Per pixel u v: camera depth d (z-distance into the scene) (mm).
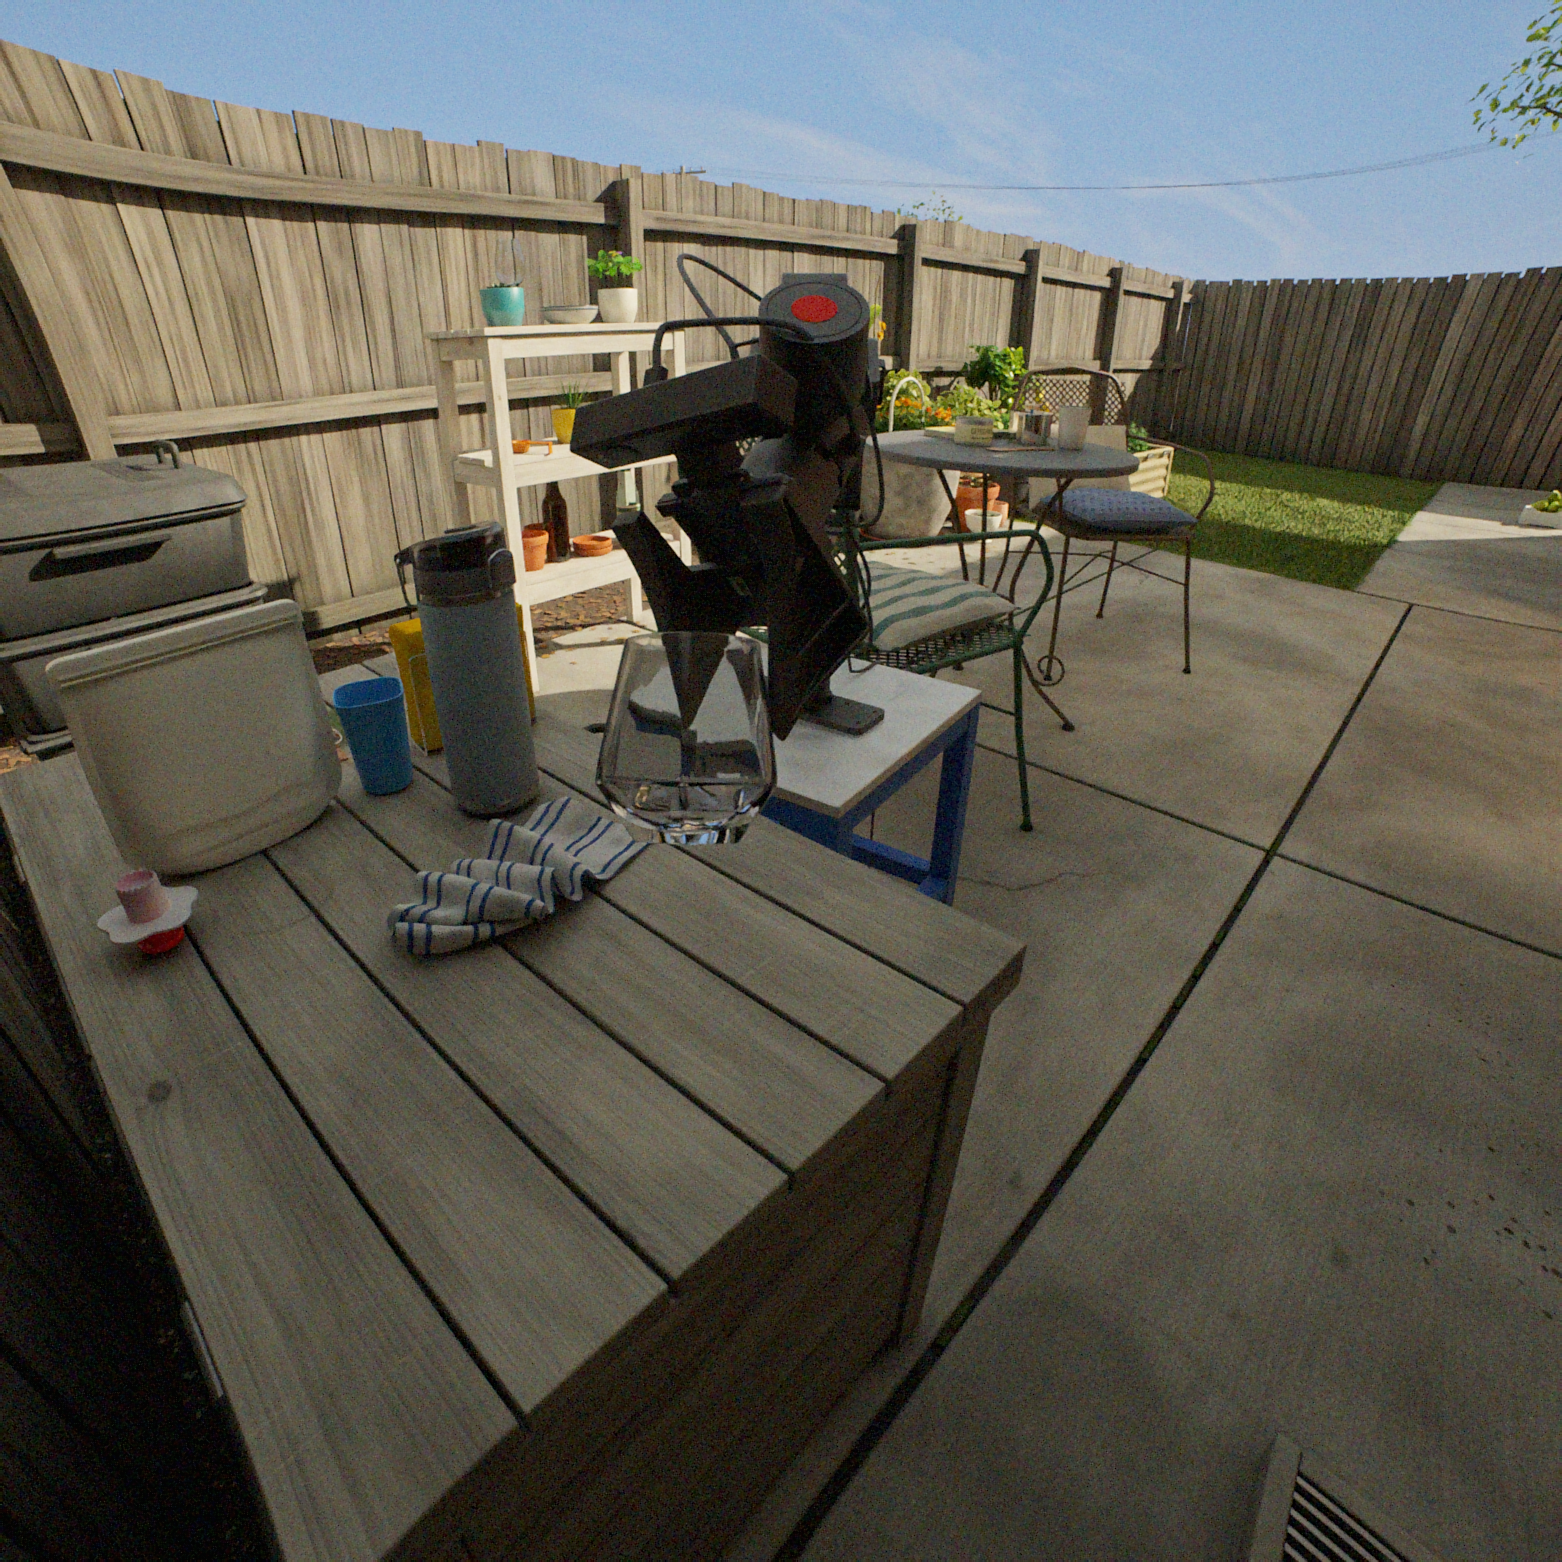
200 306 2174
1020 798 1872
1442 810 1815
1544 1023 1231
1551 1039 1202
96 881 654
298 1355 343
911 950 597
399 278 2536
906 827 1768
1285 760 2035
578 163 2827
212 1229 393
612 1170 436
